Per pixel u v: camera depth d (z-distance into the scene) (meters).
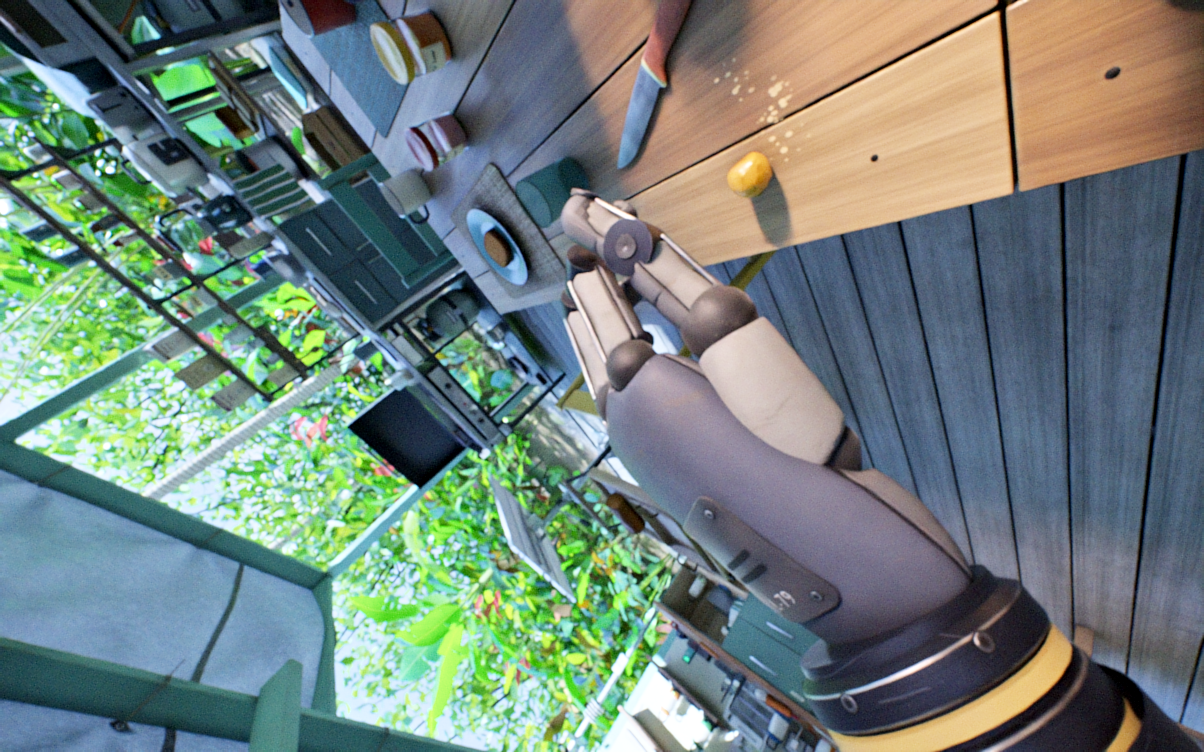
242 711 1.603
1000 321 1.061
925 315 1.174
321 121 2.552
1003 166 0.319
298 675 1.696
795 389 0.098
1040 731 0.070
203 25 2.035
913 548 0.088
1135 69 0.251
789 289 1.410
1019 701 0.073
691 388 0.105
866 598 0.090
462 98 0.686
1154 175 0.738
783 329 1.552
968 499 1.547
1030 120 0.293
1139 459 1.076
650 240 0.112
